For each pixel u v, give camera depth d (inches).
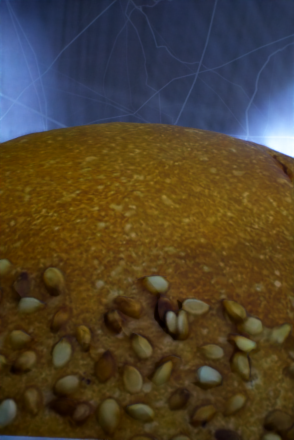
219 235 3.26
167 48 6.39
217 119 6.56
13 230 3.24
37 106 6.58
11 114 6.61
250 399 3.06
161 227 3.24
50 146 3.52
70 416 2.97
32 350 3.04
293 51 6.36
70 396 3.00
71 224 3.22
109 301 3.09
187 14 6.30
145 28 6.35
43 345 3.05
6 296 3.13
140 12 6.31
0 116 6.62
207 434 3.00
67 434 2.97
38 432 2.98
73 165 3.40
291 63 6.39
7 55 6.46
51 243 3.19
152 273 3.15
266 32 6.32
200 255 3.20
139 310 3.08
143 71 6.46
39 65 6.47
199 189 3.36
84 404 2.99
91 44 6.40
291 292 3.23
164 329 3.08
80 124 6.62
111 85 6.50
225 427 3.02
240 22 6.30
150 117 6.57
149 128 3.64
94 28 6.36
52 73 6.49
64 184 3.33
